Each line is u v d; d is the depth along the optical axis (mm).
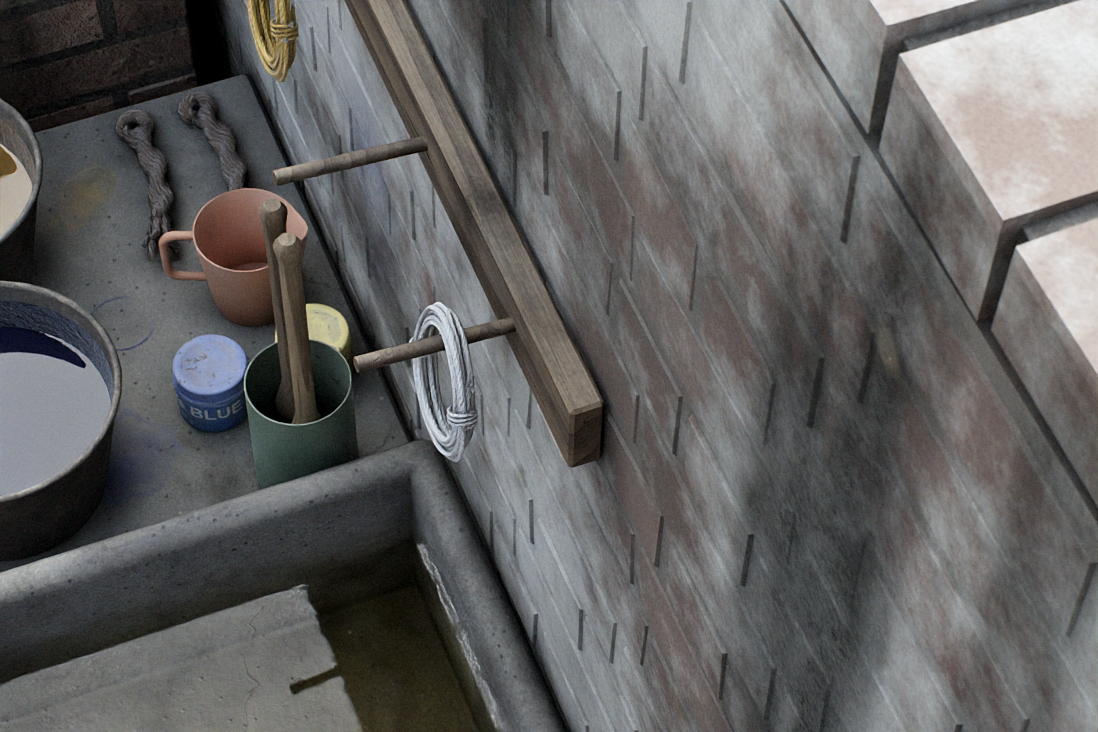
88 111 3225
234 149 3062
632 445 1975
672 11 1560
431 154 2182
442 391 2623
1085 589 1240
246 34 3113
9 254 2842
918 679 1504
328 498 2659
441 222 2375
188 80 3246
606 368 1971
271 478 2764
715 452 1768
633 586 2110
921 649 1491
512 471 2411
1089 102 1242
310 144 2921
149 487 2819
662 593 2019
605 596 2217
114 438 2855
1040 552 1275
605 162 1806
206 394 2800
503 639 2558
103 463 2730
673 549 1944
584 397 1997
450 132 2147
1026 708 1363
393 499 2701
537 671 2548
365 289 2864
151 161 3050
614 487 2059
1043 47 1262
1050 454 1233
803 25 1363
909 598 1476
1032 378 1225
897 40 1274
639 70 1660
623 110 1729
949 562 1406
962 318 1285
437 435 2136
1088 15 1274
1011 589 1329
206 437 2857
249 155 3086
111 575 2613
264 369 2741
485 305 2308
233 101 3134
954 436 1337
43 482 2619
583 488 2173
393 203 2579
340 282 2985
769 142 1472
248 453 2846
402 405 2873
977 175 1215
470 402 2064
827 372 1500
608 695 2311
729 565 1821
